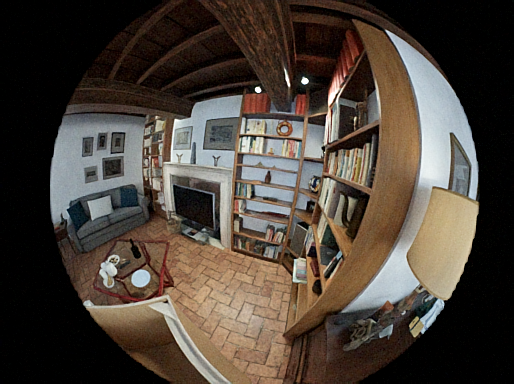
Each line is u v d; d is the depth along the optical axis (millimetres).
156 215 2339
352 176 517
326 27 253
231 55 688
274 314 895
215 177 1686
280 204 1502
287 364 300
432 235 92
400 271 269
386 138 240
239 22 182
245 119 1401
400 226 269
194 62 720
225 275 1365
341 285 373
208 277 1265
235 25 198
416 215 227
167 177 1983
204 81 1172
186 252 1588
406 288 256
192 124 1804
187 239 1895
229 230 1806
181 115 1577
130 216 1523
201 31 292
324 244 830
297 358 295
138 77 524
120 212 1324
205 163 1881
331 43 402
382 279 303
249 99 1302
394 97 187
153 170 2078
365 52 180
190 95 1363
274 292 1198
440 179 153
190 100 1578
